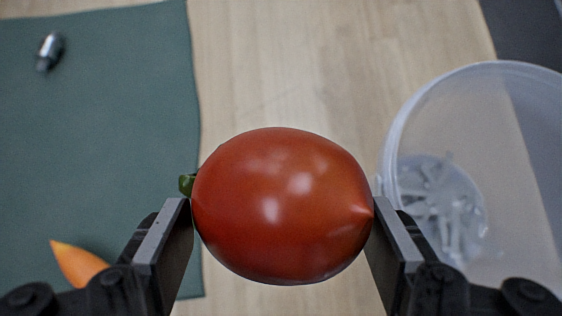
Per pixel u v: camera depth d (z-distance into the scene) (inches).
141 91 19.63
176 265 4.15
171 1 21.38
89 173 18.29
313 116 18.91
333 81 19.50
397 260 3.52
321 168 3.76
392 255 3.67
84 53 20.54
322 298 16.18
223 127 18.89
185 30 20.70
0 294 16.53
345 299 16.14
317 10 20.96
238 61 20.08
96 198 17.88
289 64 19.91
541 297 2.84
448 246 15.85
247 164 3.95
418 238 4.04
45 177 18.30
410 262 3.45
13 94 19.85
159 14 21.12
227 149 4.35
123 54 20.41
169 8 21.22
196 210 4.38
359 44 20.16
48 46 19.59
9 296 2.94
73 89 19.83
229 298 16.31
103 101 19.53
